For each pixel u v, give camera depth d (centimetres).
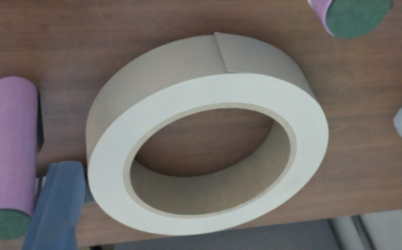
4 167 17.3
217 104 20.4
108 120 20.4
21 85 20.3
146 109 19.9
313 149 23.9
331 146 28.2
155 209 24.9
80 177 18.2
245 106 20.8
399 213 107.7
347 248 131.2
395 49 23.7
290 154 23.8
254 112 25.0
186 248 125.8
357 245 126.0
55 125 23.0
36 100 20.7
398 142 29.2
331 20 13.2
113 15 19.4
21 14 18.6
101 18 19.4
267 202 26.4
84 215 28.4
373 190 32.6
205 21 20.4
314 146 23.7
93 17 19.3
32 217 16.0
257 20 20.9
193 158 26.6
